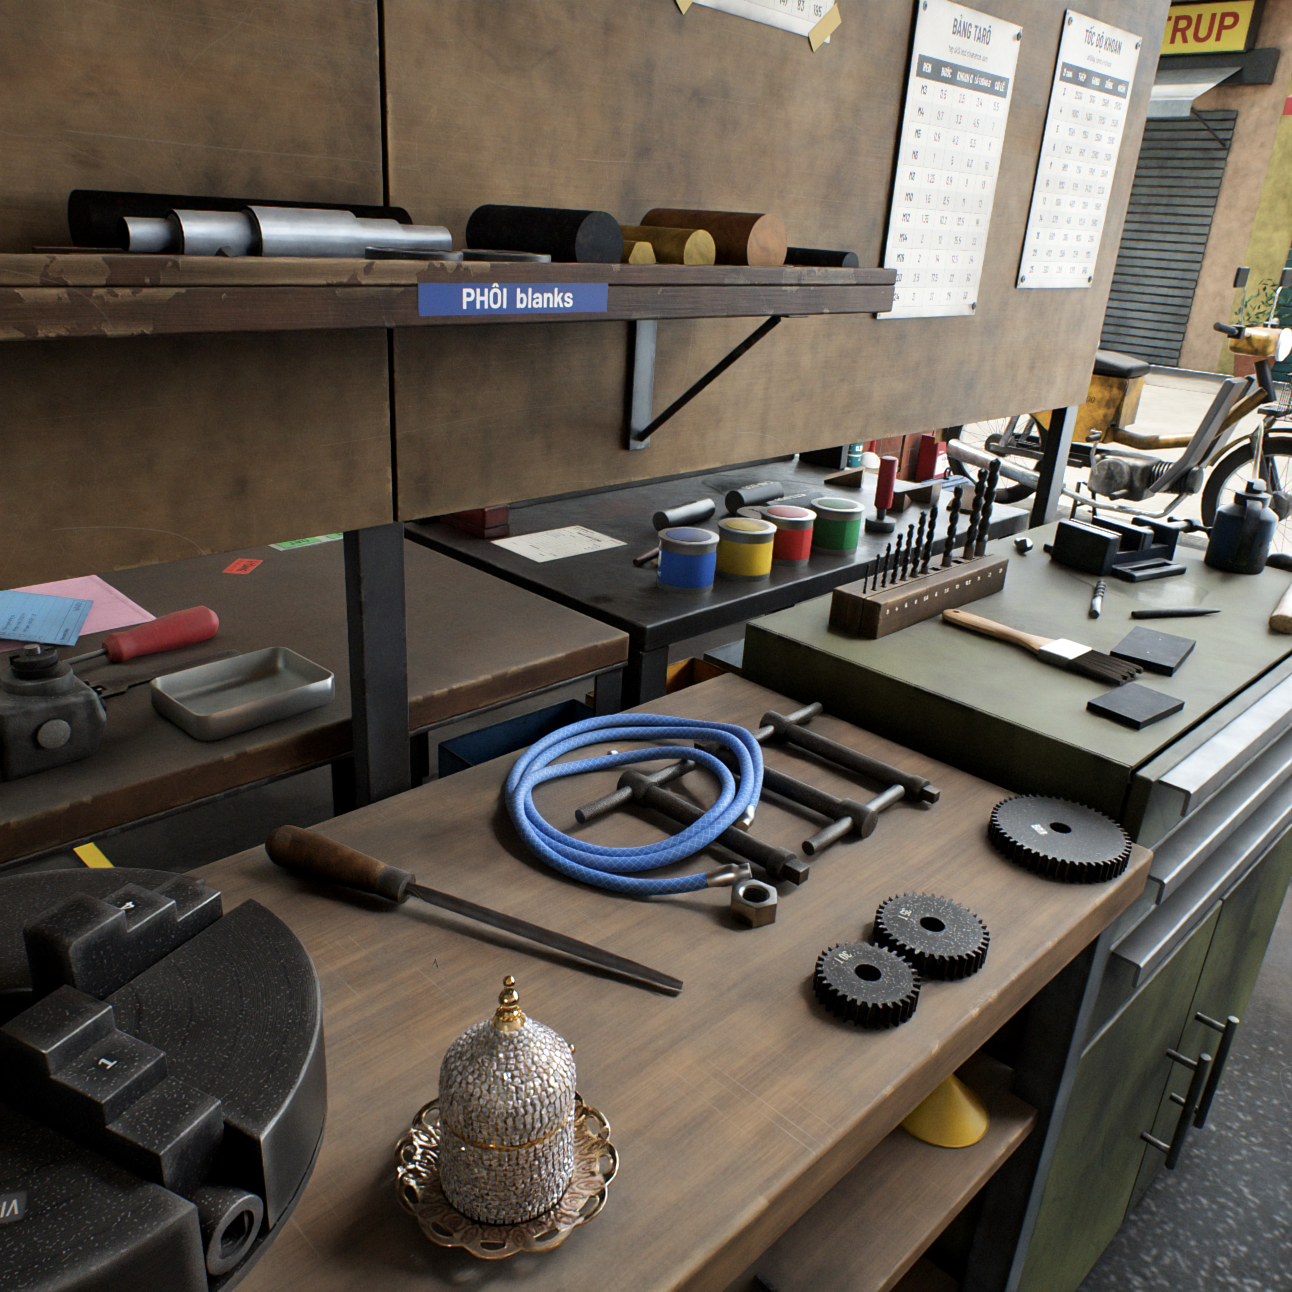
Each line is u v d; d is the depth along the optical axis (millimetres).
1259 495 1379
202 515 682
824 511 1352
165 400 644
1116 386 4586
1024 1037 912
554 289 596
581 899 741
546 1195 498
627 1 789
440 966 668
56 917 452
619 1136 553
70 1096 385
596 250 656
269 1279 470
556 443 872
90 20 558
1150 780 859
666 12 817
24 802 722
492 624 1078
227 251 491
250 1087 417
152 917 475
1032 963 708
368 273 516
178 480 664
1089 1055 984
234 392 672
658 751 909
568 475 892
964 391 1307
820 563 1335
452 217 742
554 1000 645
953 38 1071
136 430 638
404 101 692
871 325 1129
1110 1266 1406
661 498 1594
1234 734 957
